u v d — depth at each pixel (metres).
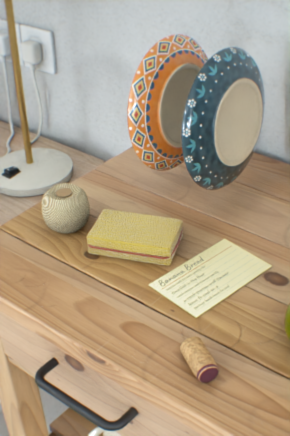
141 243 0.771
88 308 0.722
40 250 0.812
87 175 0.948
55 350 0.751
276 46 0.898
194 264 0.777
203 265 0.776
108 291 0.744
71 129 1.268
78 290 0.746
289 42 0.882
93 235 0.786
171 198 0.895
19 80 1.071
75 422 1.080
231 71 0.793
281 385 0.629
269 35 0.896
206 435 0.610
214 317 0.707
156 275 0.765
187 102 0.765
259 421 0.595
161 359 0.660
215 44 0.961
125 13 1.038
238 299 0.730
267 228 0.836
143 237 0.780
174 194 0.903
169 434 0.684
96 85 1.163
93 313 0.715
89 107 1.204
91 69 1.151
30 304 0.729
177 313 0.713
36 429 0.980
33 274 0.770
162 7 0.986
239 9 0.905
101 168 0.963
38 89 1.271
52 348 0.754
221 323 0.700
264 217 0.856
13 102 1.342
